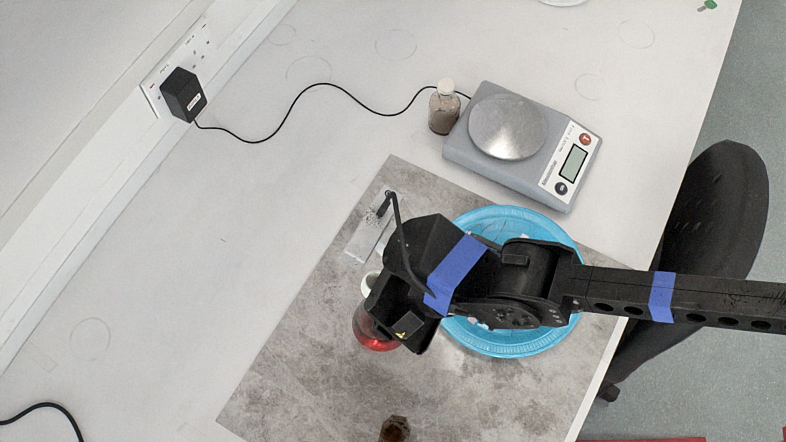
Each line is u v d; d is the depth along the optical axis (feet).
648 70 3.678
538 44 3.774
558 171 3.223
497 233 3.192
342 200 3.306
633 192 3.300
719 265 2.746
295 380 2.869
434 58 3.731
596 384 2.842
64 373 2.888
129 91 1.462
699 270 2.907
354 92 3.625
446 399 2.820
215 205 3.304
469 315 2.071
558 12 3.895
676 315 1.736
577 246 3.154
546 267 1.967
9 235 1.289
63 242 2.956
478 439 2.734
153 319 3.018
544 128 3.273
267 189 3.343
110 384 2.866
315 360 2.912
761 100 7.199
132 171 3.233
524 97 3.418
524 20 3.865
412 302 2.313
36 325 3.000
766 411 5.526
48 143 1.336
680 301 1.703
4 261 2.633
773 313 1.558
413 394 2.833
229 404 2.818
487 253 2.145
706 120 7.066
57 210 2.834
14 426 2.759
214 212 3.285
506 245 2.057
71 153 1.370
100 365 2.909
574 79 3.649
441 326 2.979
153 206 3.307
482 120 3.300
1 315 2.738
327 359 2.913
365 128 3.509
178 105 3.132
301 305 3.037
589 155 3.297
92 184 2.992
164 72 3.080
